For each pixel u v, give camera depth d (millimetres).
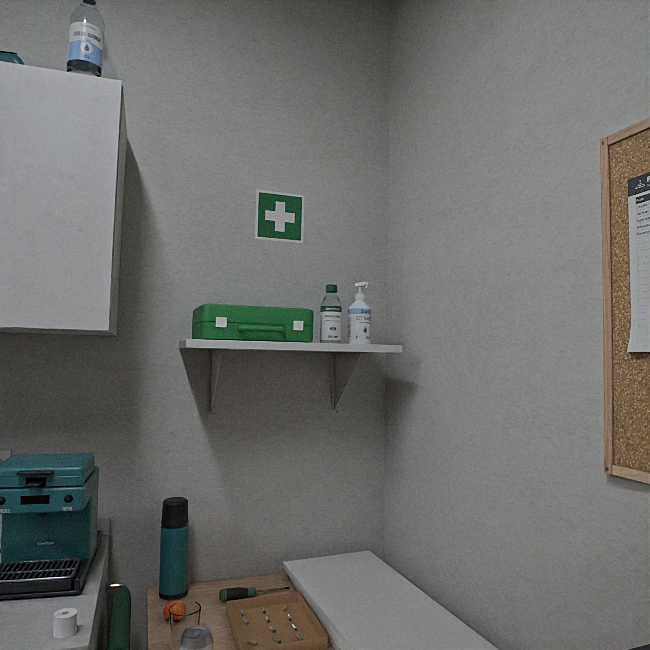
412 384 1597
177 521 1413
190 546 1536
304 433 1669
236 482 1590
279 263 1669
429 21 1578
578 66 1009
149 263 1538
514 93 1191
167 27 1587
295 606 1379
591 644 923
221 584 1508
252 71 1670
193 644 1001
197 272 1583
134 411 1504
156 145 1560
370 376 1754
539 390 1082
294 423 1660
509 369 1175
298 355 1675
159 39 1578
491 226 1257
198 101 1608
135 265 1524
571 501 986
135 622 1475
